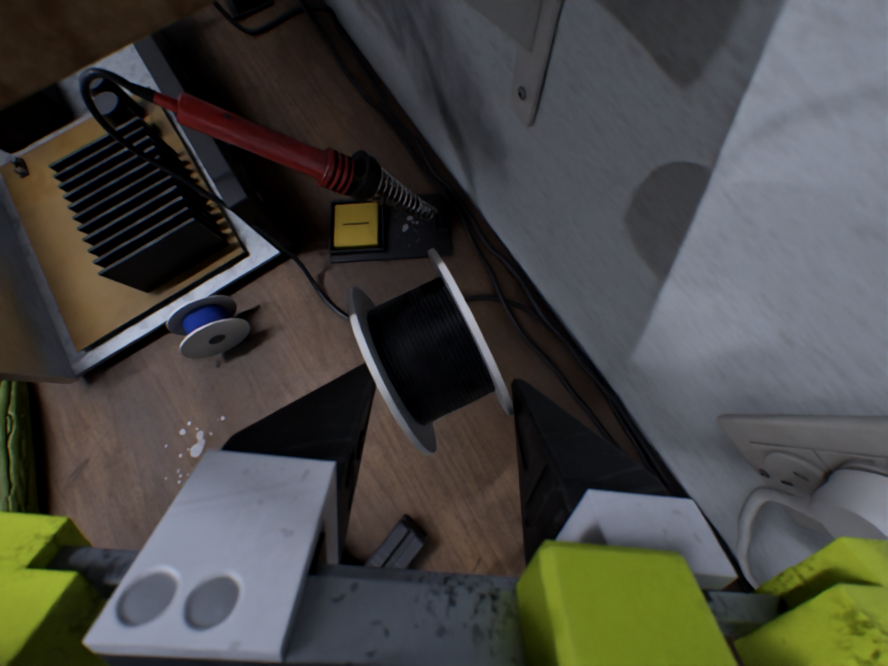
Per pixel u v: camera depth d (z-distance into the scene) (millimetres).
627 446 368
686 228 181
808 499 176
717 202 159
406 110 464
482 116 300
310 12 505
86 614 60
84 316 393
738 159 141
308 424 89
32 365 354
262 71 486
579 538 73
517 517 358
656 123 164
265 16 507
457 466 370
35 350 366
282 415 91
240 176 350
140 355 408
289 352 402
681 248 191
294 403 97
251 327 410
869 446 150
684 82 143
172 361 405
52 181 432
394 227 425
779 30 110
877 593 59
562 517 81
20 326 366
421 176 443
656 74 151
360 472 372
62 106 448
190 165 429
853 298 133
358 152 330
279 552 54
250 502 59
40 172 435
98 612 62
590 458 94
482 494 363
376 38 415
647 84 157
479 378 115
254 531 56
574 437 102
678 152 162
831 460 170
